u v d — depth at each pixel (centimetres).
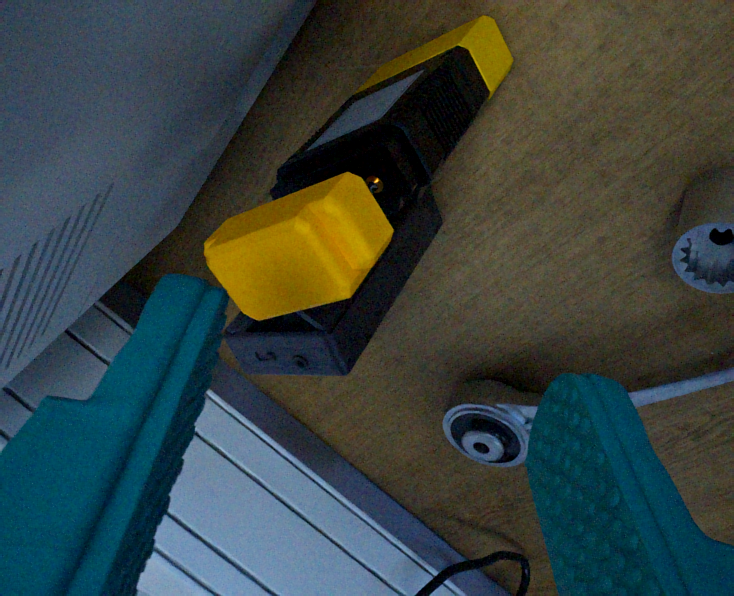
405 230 32.6
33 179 17.6
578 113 29.9
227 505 42.1
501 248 35.7
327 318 27.7
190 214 43.5
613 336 36.2
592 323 36.3
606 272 34.1
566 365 38.7
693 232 26.6
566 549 11.6
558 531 12.1
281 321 31.3
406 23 30.5
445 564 53.9
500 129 31.8
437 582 42.1
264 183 39.5
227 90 28.3
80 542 7.2
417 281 39.3
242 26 23.5
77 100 16.4
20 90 13.7
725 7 25.4
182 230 44.7
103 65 16.2
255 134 37.6
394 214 33.5
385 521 52.9
